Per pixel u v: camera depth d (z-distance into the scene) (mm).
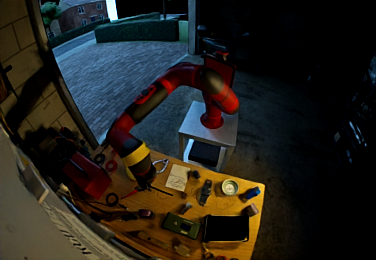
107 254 93
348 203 795
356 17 1011
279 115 2216
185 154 1612
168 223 552
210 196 670
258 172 1509
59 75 862
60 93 973
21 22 461
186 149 1674
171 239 518
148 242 505
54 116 984
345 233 538
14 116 620
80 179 577
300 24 4817
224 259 420
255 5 5454
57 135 764
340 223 674
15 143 407
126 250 348
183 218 569
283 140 1813
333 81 2989
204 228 523
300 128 1949
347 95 1294
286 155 1620
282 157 1608
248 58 3054
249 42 2837
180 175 765
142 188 597
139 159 416
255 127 2047
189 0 3267
